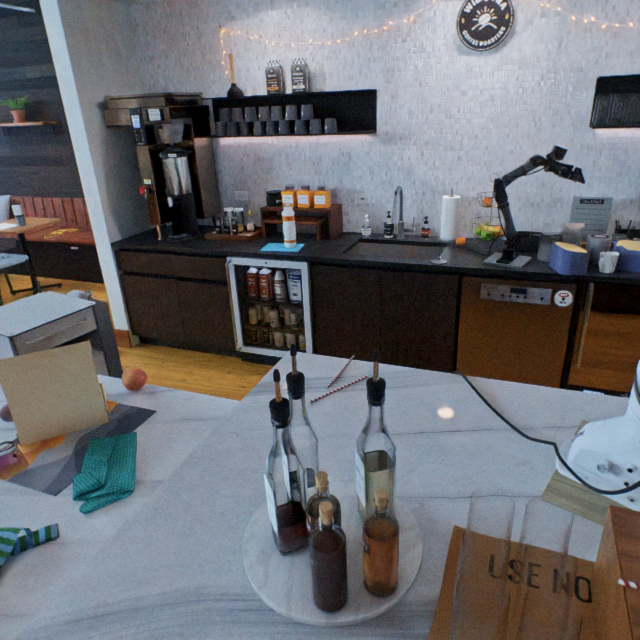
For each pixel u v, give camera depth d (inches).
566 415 45.99
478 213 132.51
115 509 49.55
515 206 128.57
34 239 226.89
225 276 138.65
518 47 115.15
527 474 39.12
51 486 52.93
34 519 48.80
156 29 144.91
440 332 121.93
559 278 106.40
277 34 133.29
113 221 148.40
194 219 147.33
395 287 121.61
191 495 38.64
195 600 30.38
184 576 31.98
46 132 231.54
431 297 119.27
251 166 150.88
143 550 34.01
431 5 118.11
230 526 35.61
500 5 112.37
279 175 148.74
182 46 144.08
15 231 192.85
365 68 128.70
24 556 44.75
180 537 34.90
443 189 133.36
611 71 110.70
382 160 136.18
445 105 125.32
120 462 55.80
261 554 32.65
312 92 130.46
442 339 122.46
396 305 123.37
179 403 66.85
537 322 112.49
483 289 113.34
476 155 127.21
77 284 223.89
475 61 119.30
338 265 127.24
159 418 63.81
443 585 30.50
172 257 142.76
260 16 133.07
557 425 44.68
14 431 62.59
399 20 121.71
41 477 54.31
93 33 134.60
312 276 128.73
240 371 143.96
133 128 137.02
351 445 43.37
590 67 111.77
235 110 139.13
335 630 28.27
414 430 44.93
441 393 50.33
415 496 37.50
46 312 97.88
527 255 118.82
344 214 146.13
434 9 118.21
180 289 146.29
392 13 121.67
